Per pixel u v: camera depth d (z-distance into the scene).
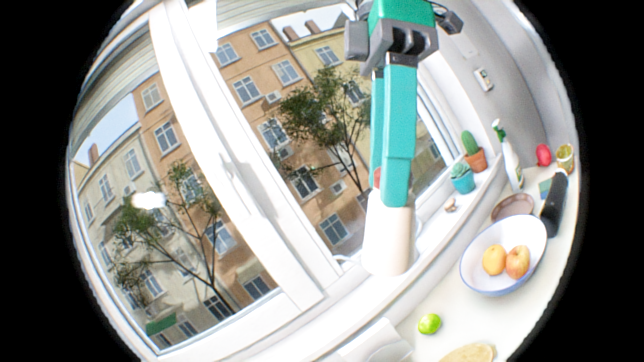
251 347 0.479
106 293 0.331
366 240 0.239
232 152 0.539
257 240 0.513
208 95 0.533
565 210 0.317
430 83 0.785
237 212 0.507
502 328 0.259
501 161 0.702
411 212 0.213
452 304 0.449
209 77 0.538
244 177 0.541
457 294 0.468
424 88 0.788
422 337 0.411
